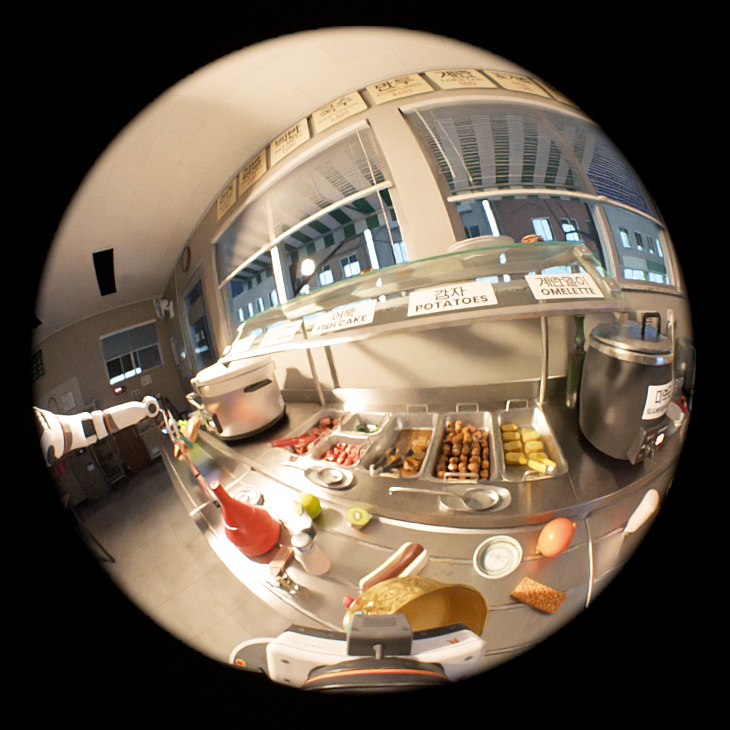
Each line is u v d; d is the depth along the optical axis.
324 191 0.789
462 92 0.257
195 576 0.495
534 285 0.217
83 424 0.148
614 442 0.176
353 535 0.360
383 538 0.339
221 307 1.463
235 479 0.596
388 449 0.630
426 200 0.608
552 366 0.560
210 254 1.344
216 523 0.376
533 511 0.229
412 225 0.667
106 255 0.663
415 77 0.271
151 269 1.594
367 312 0.349
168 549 0.614
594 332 0.278
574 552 0.099
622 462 0.147
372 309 0.348
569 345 0.505
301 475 0.535
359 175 0.682
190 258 1.578
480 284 0.267
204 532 0.330
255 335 0.543
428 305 0.292
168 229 1.159
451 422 0.660
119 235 0.652
